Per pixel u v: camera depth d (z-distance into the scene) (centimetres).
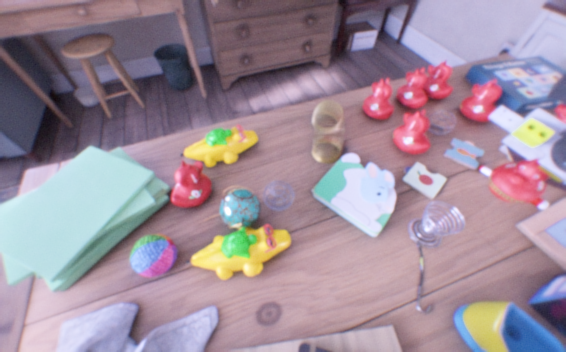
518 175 38.0
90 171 48.1
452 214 48.1
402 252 43.8
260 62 193.1
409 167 54.4
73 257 38.2
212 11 155.3
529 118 31.7
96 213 42.7
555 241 43.2
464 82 74.5
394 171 54.6
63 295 40.4
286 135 62.0
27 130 147.6
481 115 61.1
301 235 46.0
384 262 42.8
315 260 43.2
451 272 41.6
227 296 39.9
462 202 49.6
